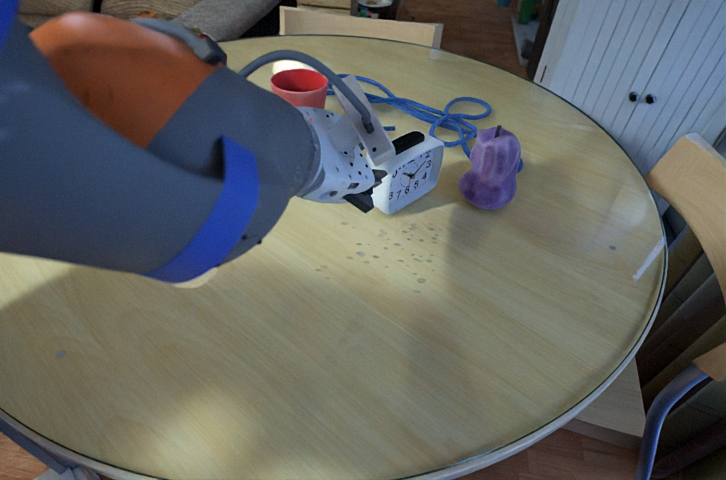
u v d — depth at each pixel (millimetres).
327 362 490
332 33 1343
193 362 483
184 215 216
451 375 484
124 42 235
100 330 509
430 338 518
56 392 452
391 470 410
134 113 228
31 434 421
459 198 719
